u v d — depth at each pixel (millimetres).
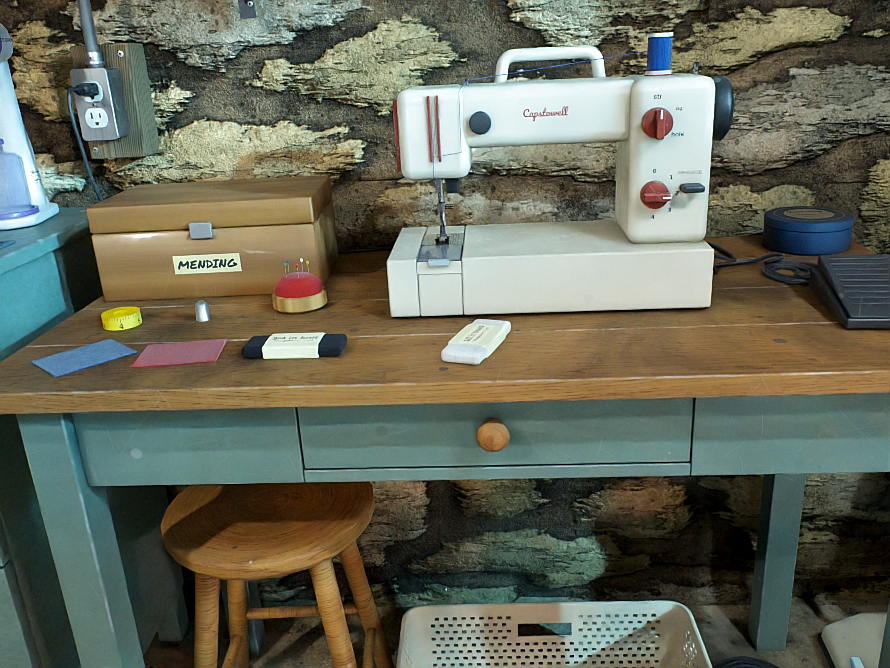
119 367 862
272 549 1032
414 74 1268
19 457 1038
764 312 925
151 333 964
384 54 1259
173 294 1095
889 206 1295
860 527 1520
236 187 1157
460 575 1607
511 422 847
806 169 1300
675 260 919
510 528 1557
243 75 1292
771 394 768
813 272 970
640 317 930
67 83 1298
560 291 939
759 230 1314
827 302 913
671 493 1500
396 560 1608
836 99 1242
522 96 910
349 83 1278
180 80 1307
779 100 1250
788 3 1210
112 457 888
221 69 1289
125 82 1231
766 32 1213
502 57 960
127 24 1258
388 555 1604
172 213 1057
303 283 1003
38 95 1306
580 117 914
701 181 915
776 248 1170
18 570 1029
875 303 864
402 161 943
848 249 1165
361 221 1357
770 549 1373
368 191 1344
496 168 1309
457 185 1061
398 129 936
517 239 1004
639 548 1561
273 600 1627
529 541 1554
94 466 893
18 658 1052
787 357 796
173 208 1054
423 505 1550
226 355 880
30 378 845
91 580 928
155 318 1020
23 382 835
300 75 1274
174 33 1259
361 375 807
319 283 1020
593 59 955
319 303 1014
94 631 954
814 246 1137
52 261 1129
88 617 947
